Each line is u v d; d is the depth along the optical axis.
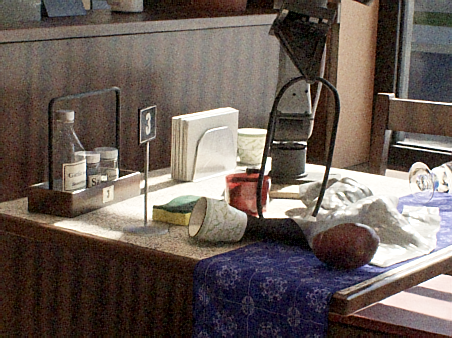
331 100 2.848
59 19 2.341
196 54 2.512
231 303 1.544
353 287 1.482
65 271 2.317
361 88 2.908
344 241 1.518
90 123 2.297
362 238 1.518
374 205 1.697
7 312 2.214
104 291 2.417
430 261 1.615
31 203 1.828
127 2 2.568
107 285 2.421
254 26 2.653
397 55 2.906
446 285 2.368
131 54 2.353
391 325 2.125
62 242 1.734
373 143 2.526
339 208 1.749
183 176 2.084
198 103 2.546
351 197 1.772
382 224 1.678
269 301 1.505
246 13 2.667
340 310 1.449
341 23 2.786
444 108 2.448
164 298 2.575
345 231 1.524
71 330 2.361
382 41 2.912
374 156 2.527
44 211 1.820
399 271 1.562
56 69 2.201
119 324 2.473
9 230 1.802
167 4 3.086
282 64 1.956
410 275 1.563
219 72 2.584
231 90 2.629
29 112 2.167
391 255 1.624
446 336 2.067
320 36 1.645
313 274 1.532
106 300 2.427
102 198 1.867
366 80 2.920
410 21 2.926
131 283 2.479
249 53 2.656
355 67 2.869
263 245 1.669
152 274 2.528
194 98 2.533
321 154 2.887
